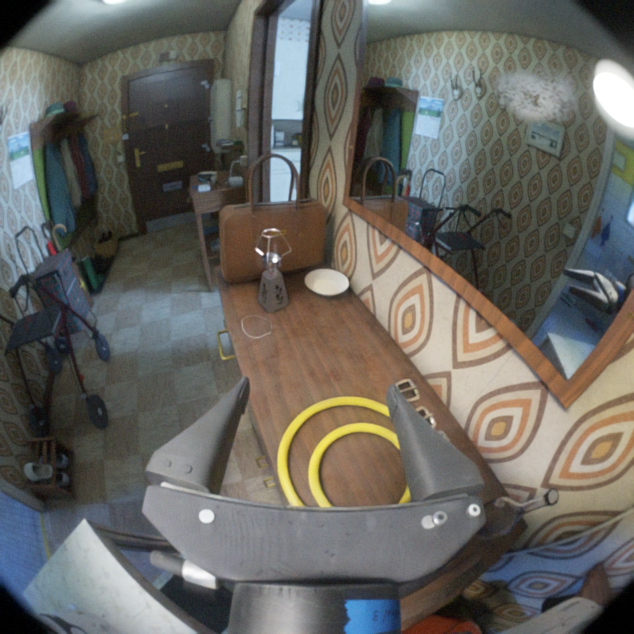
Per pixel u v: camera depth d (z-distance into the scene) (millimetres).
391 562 58
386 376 478
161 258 2361
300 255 654
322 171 659
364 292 625
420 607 172
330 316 591
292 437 374
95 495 775
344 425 401
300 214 589
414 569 54
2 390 611
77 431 997
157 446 1072
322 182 676
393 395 151
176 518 67
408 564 56
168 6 649
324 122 572
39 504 534
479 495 300
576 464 180
